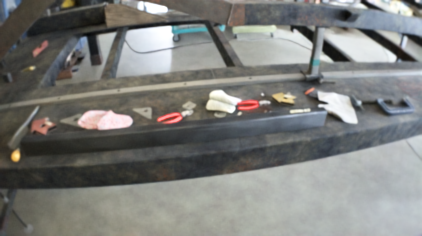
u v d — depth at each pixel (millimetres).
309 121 1020
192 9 1058
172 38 4265
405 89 1301
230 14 1091
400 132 1109
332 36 4682
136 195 1976
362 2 1661
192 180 2101
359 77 1390
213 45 4178
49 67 1534
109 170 935
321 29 1195
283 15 1126
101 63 3739
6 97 1269
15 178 895
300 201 1902
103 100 1217
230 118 976
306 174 2112
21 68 1560
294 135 1013
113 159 921
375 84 1333
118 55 1745
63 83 3362
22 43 1980
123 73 3508
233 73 1399
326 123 1067
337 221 1726
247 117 979
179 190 2022
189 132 956
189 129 949
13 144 939
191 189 2030
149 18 2082
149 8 6124
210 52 3967
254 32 4664
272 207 1876
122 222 1776
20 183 914
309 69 1343
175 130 942
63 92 1285
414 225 1565
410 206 1718
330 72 1384
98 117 1097
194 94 1244
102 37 4672
